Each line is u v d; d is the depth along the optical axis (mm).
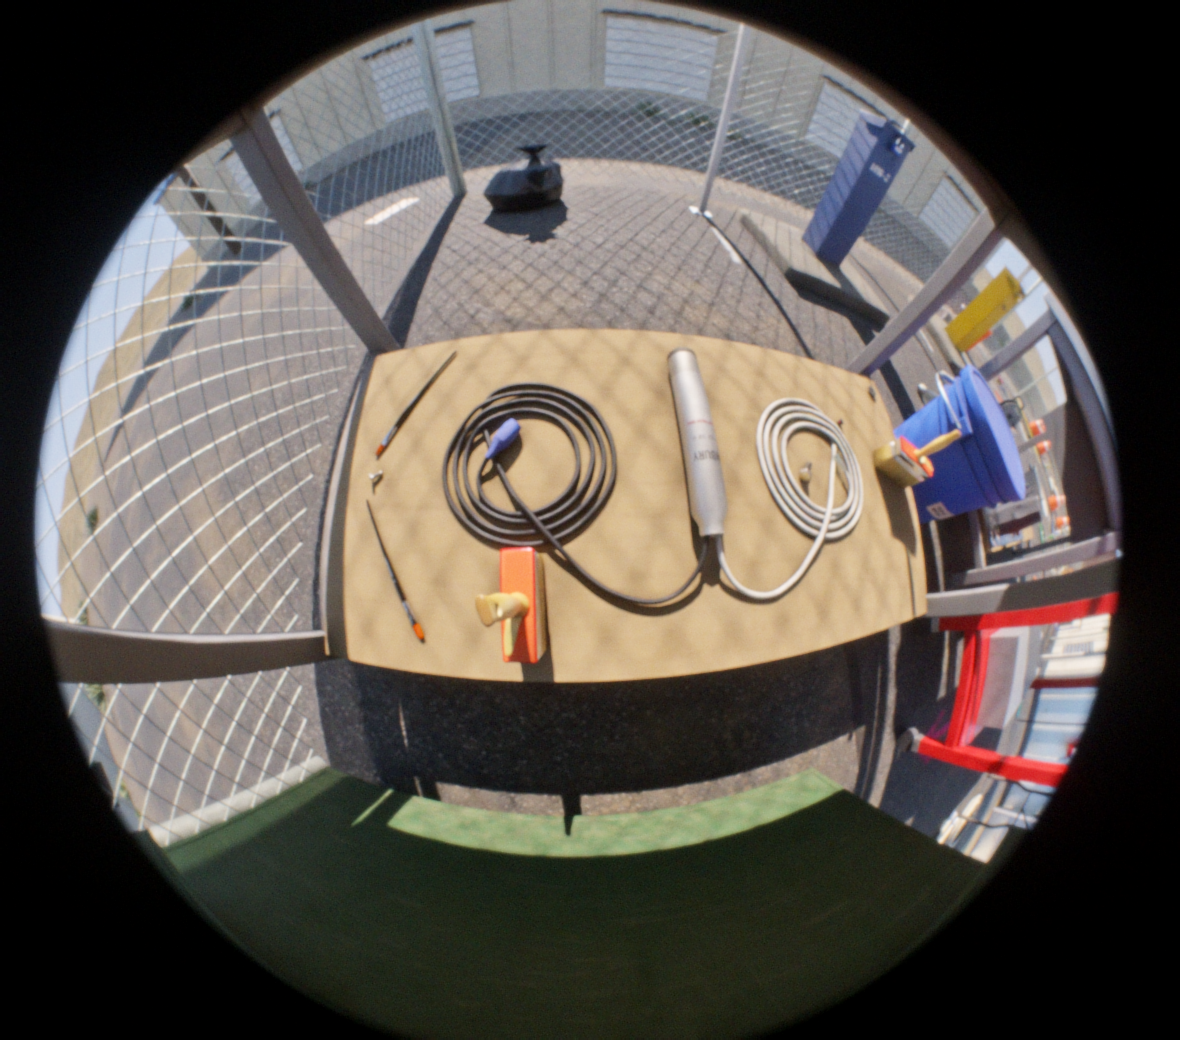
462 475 367
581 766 438
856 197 333
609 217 783
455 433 372
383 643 322
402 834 240
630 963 73
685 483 364
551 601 335
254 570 504
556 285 668
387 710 452
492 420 374
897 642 464
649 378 398
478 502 353
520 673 318
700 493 324
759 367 409
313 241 189
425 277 701
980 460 234
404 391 398
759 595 328
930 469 289
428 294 677
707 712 456
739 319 649
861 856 106
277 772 384
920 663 445
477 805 414
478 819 315
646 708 461
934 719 395
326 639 320
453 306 657
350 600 333
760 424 378
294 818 173
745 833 242
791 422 387
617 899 168
